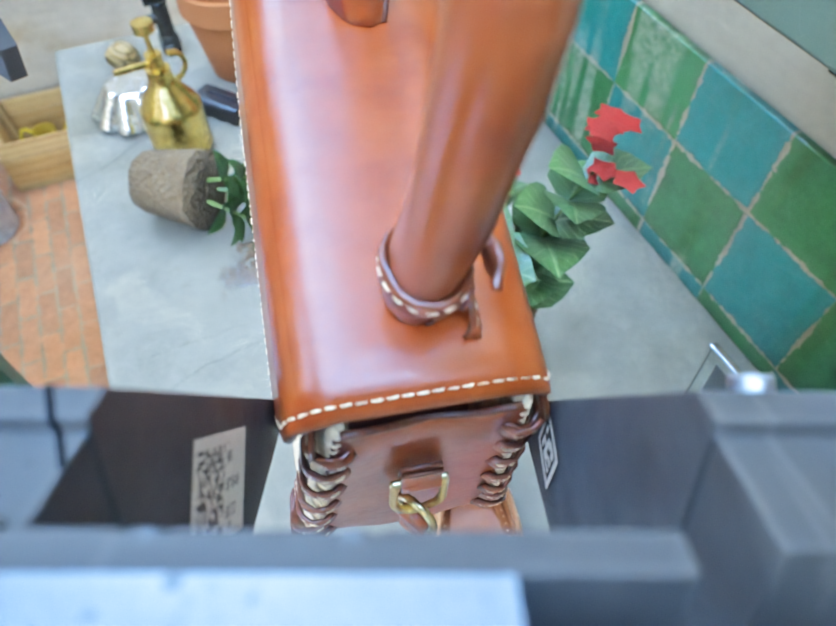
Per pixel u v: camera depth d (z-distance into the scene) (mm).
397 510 169
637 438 85
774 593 55
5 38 173
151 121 701
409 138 137
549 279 489
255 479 135
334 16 149
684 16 541
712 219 574
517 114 61
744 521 59
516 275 132
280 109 138
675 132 583
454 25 55
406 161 135
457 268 92
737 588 60
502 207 84
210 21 752
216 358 591
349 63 144
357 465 143
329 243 126
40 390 66
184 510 91
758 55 486
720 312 603
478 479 186
